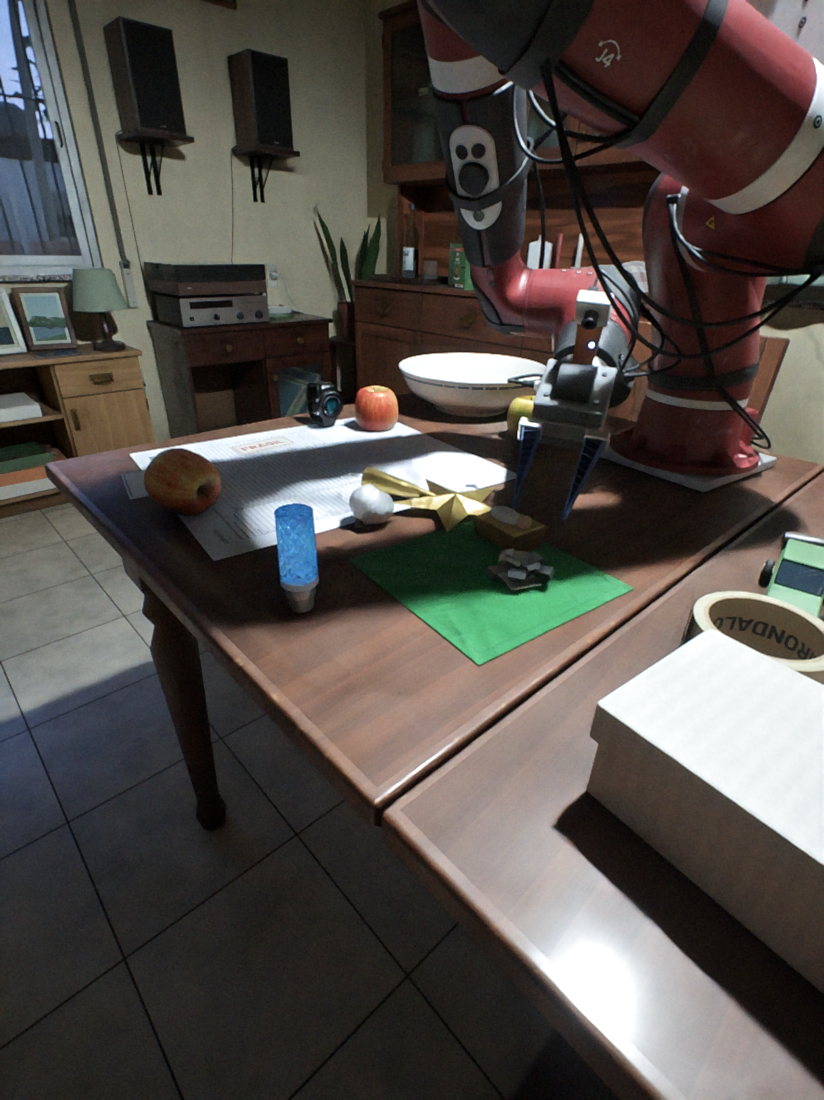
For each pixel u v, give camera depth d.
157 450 0.861
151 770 1.256
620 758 0.302
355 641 0.460
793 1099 0.218
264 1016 0.863
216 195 2.700
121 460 0.822
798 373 1.976
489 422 1.037
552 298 0.720
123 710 1.413
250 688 0.425
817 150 0.443
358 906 1.007
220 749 1.311
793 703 0.308
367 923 0.983
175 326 2.511
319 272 3.203
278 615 0.490
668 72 0.392
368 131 3.077
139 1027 0.849
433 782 0.341
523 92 0.557
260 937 0.960
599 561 0.585
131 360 2.416
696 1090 0.219
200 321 2.479
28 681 1.499
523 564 0.542
